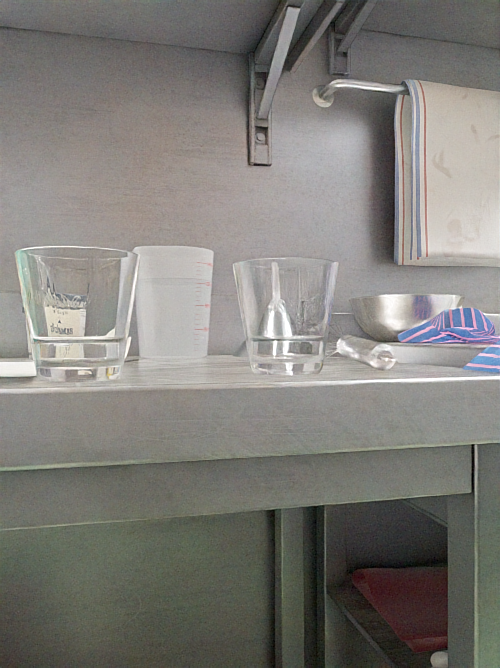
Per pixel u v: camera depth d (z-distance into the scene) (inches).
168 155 36.90
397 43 40.92
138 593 36.27
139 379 15.97
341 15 37.95
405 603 33.67
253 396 14.80
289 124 38.91
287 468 15.67
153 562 36.51
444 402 16.15
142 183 36.49
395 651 29.07
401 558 40.74
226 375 17.45
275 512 37.46
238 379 15.80
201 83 37.45
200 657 37.20
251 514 38.09
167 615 36.70
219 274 37.67
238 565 37.85
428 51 41.53
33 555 34.76
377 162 40.47
